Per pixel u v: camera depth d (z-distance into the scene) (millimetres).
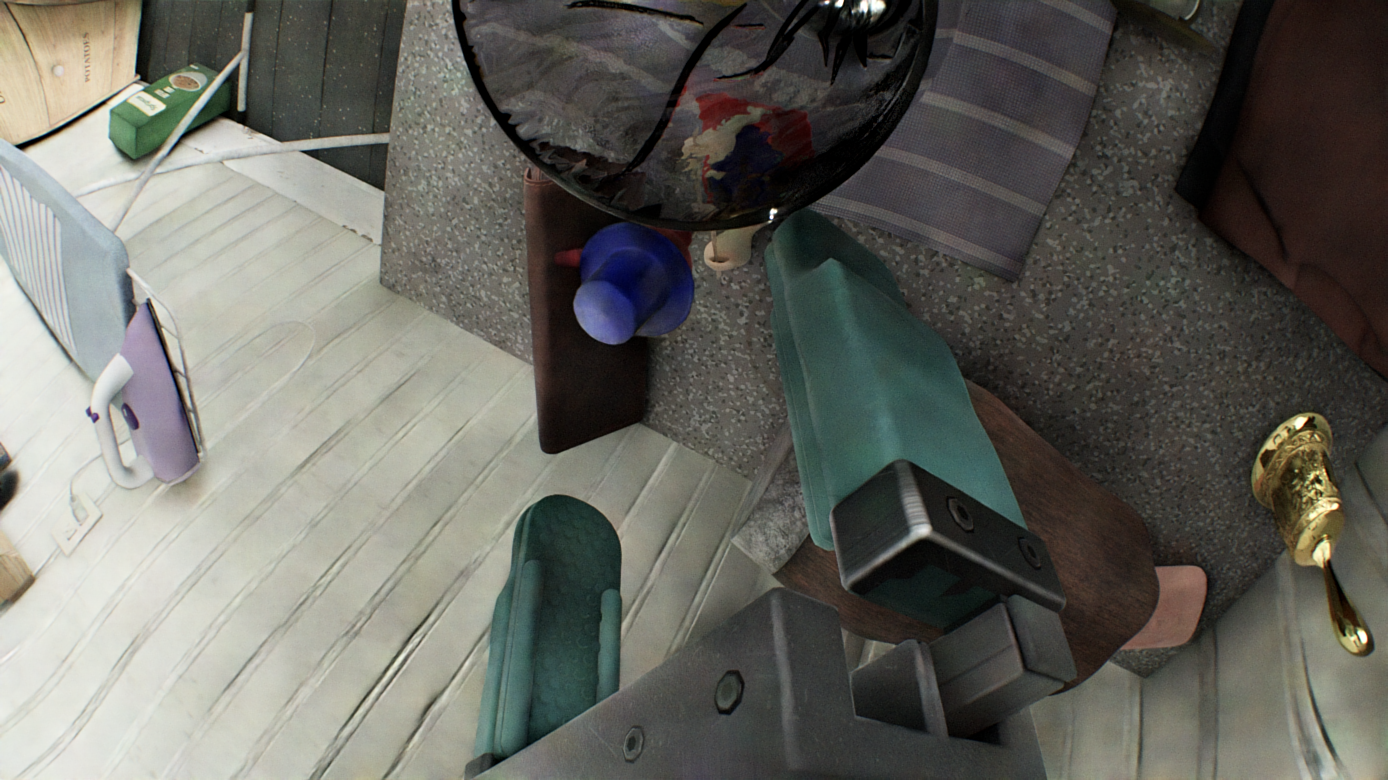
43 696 603
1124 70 245
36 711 588
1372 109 161
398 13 1345
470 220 419
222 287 1276
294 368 1197
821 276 110
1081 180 281
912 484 74
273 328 1246
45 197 735
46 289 893
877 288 127
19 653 622
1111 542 278
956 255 323
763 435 428
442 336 1373
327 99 1539
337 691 836
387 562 999
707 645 76
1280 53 159
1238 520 330
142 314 721
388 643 911
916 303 345
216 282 1279
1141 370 315
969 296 333
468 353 1361
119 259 706
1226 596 359
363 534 1018
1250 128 185
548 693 150
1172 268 282
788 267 121
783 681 64
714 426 438
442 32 353
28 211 795
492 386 1319
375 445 1140
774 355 394
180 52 1624
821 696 65
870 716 80
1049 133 275
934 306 343
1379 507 240
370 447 1134
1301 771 219
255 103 1629
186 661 771
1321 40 154
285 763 737
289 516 993
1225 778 268
